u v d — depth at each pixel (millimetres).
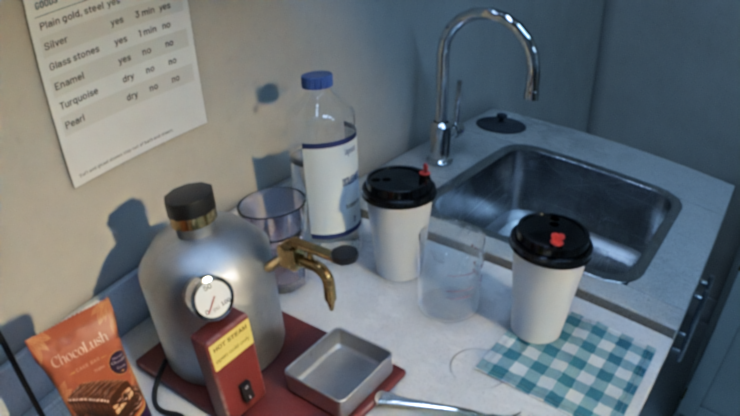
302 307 714
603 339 667
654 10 1448
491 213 1103
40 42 415
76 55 456
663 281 755
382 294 729
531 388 613
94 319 415
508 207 1151
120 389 459
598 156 1056
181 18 531
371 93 881
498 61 1165
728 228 1800
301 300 724
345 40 767
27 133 462
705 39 1412
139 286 676
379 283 745
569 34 1408
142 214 641
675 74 1560
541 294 598
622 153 1076
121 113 541
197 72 593
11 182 474
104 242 613
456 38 992
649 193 972
